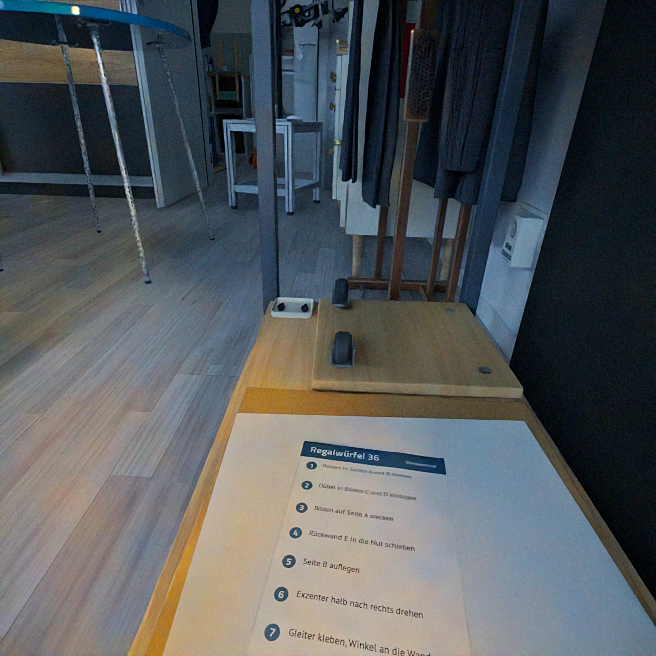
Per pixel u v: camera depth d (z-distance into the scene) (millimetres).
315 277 1441
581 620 292
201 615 289
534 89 778
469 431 468
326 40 2710
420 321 710
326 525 355
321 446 440
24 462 654
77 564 510
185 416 764
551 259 686
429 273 1232
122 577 497
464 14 669
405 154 801
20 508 578
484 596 306
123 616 459
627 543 483
